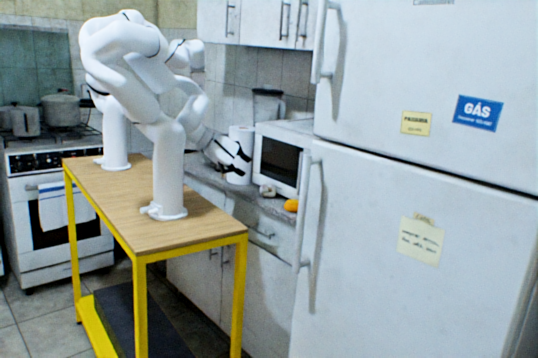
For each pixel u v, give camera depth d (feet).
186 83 4.514
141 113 3.983
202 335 7.130
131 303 6.465
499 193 2.593
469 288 2.822
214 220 4.499
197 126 4.577
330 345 3.942
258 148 5.686
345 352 3.806
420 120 2.906
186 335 7.102
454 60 2.670
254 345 6.029
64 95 8.259
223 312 6.558
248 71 7.675
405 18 2.879
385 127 3.130
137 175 5.788
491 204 2.630
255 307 5.863
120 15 5.231
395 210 3.173
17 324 7.070
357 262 3.536
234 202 5.866
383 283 3.363
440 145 2.826
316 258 3.909
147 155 10.795
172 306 7.849
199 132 4.806
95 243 8.281
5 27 7.937
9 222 7.600
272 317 5.593
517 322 2.652
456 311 2.919
